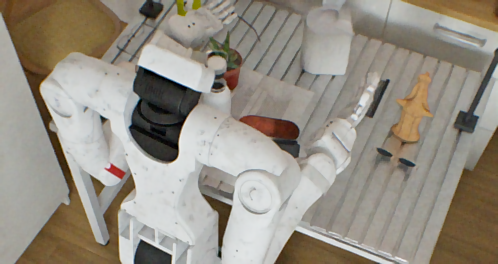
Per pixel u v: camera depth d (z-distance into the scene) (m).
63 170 2.664
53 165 2.320
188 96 1.140
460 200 2.615
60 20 2.416
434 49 2.158
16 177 2.140
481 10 1.996
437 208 1.737
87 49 2.371
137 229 1.481
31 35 2.379
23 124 2.056
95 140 1.386
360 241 1.697
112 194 2.353
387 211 1.730
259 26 2.073
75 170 2.059
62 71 1.236
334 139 1.461
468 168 2.531
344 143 1.479
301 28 2.071
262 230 1.194
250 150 1.132
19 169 2.137
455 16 2.006
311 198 1.422
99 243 2.480
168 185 1.290
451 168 1.804
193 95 1.147
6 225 2.201
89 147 1.389
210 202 2.594
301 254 2.482
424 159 1.818
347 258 2.476
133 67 1.636
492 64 1.678
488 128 2.324
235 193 1.178
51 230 2.520
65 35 2.377
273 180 1.131
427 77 1.656
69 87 1.234
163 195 1.325
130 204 1.416
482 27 2.012
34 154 2.182
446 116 1.897
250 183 1.148
